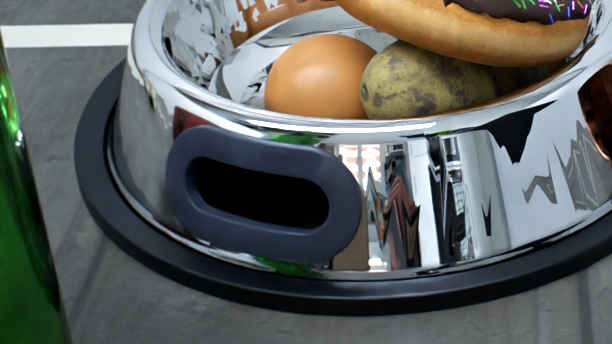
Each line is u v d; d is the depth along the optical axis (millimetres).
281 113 471
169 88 492
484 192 472
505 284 465
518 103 475
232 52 585
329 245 466
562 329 453
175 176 485
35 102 588
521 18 472
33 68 613
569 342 447
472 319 458
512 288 467
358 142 462
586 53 500
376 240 468
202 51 566
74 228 509
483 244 474
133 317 464
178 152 483
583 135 490
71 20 652
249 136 470
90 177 525
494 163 471
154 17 536
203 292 474
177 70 500
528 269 468
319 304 460
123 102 527
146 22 532
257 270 476
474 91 490
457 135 465
